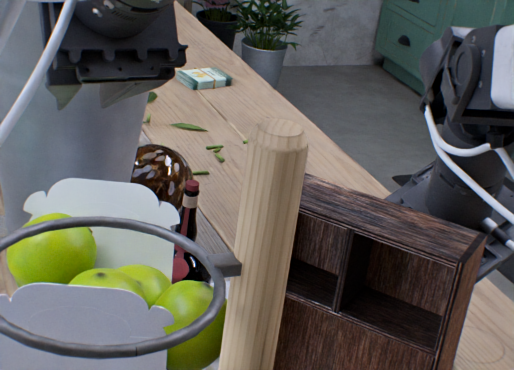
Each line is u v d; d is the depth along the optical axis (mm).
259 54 3707
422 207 776
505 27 615
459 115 667
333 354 718
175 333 405
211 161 1300
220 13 4050
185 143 1345
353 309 652
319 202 641
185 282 703
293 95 4225
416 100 4380
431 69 748
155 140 1341
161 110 1449
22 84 842
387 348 691
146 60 551
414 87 4519
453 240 613
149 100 1475
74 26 529
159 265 793
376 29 4716
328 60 4684
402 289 667
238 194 1217
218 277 452
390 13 4542
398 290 669
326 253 690
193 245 478
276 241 456
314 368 732
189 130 1391
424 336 632
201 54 1727
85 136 873
